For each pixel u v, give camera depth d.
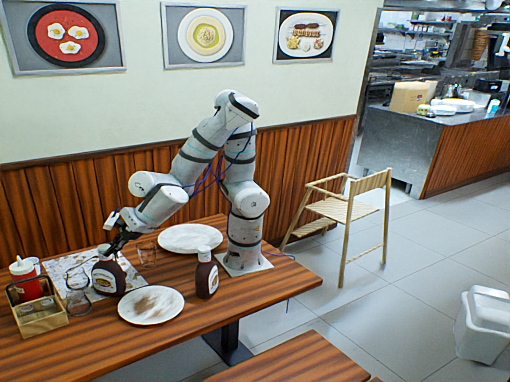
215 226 1.966
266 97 2.316
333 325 2.292
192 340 2.159
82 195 1.992
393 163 3.997
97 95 1.808
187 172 1.346
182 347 2.112
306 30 2.233
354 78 2.620
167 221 2.356
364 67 2.620
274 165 2.601
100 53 1.726
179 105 2.048
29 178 1.815
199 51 1.960
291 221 2.977
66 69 1.681
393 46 10.366
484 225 3.450
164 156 2.133
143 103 1.941
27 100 1.668
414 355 2.106
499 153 4.314
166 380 1.922
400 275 2.752
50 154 1.824
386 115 3.893
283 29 2.152
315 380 1.467
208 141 1.306
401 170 3.949
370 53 2.585
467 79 6.610
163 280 1.564
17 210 1.857
